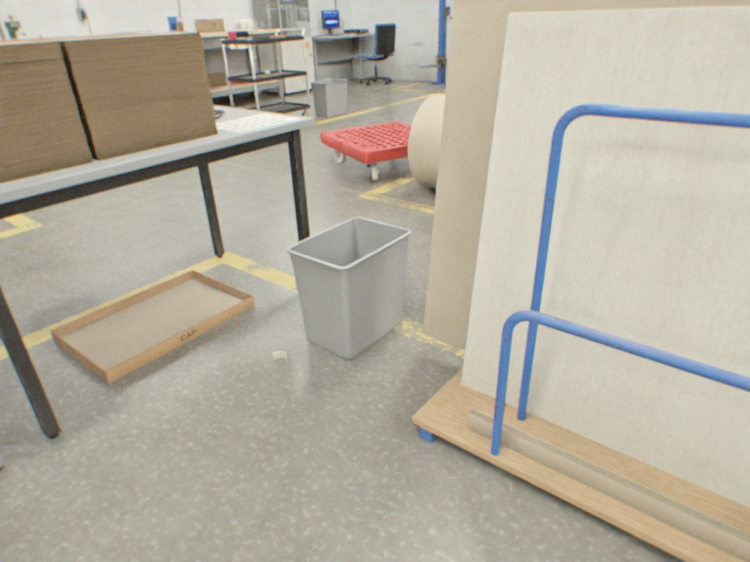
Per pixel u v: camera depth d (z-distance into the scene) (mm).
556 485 1247
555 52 1171
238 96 7753
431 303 1785
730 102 999
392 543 1192
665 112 944
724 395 1144
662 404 1233
